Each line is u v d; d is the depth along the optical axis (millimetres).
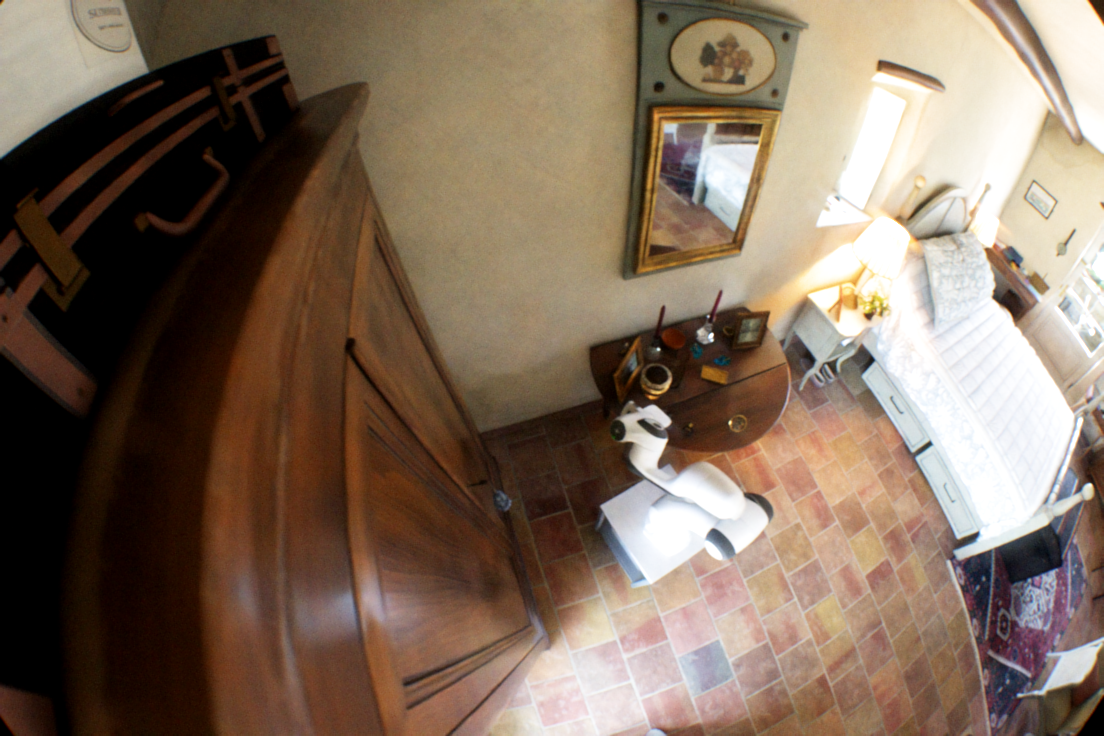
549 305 1593
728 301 1950
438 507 698
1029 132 1219
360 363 468
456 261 1282
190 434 121
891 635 1280
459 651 477
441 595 514
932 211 1658
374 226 737
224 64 277
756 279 1864
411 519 524
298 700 129
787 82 946
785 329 2442
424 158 959
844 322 1936
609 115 998
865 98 1391
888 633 1295
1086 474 1175
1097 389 1152
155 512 97
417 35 681
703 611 1640
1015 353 1508
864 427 2155
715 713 1275
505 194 1133
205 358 148
